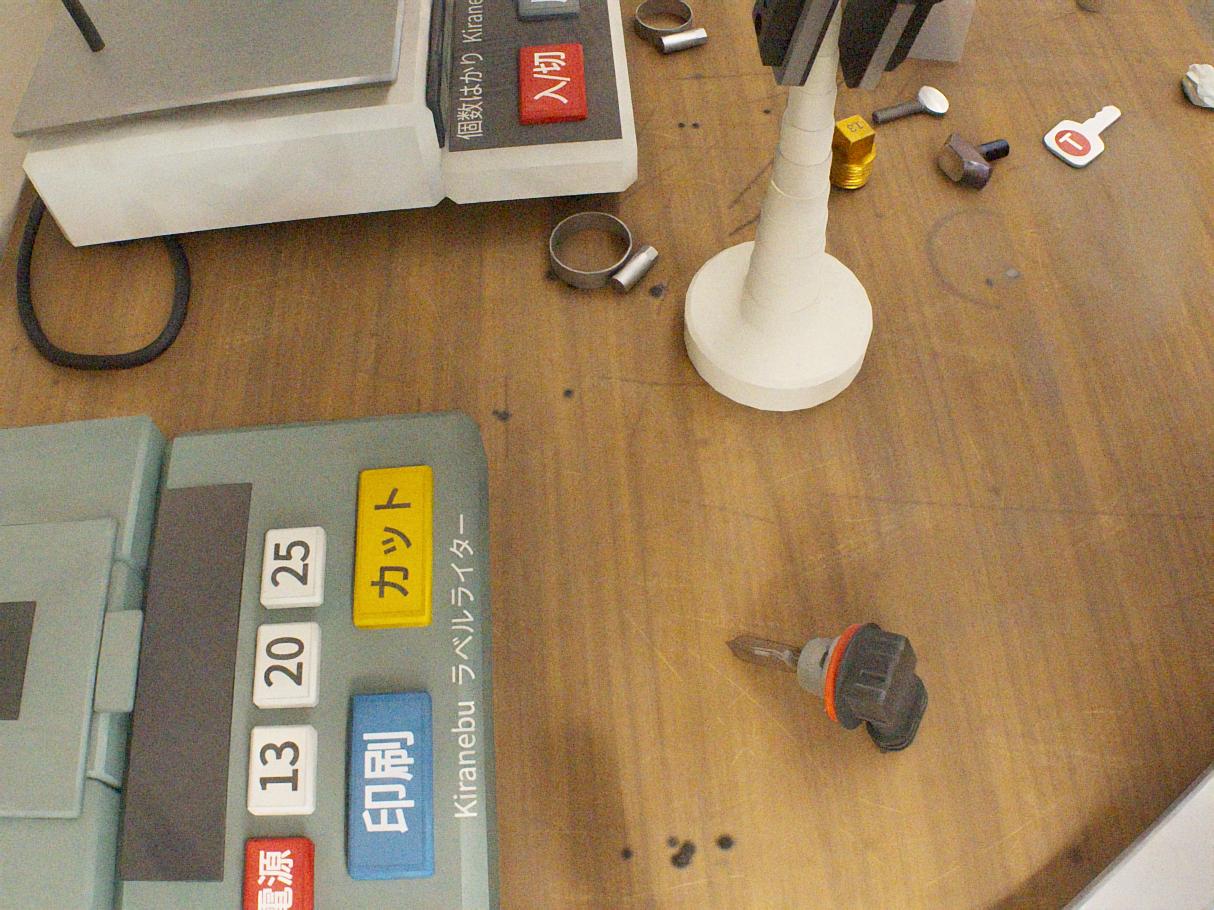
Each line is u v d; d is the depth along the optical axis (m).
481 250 0.418
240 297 0.410
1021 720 0.319
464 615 0.301
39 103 0.365
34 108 0.364
